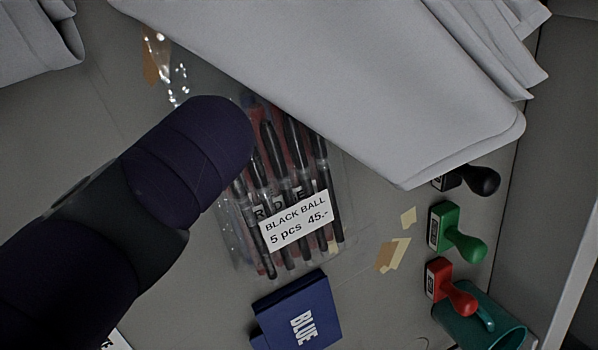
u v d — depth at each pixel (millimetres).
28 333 50
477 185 363
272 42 205
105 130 257
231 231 341
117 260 61
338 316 472
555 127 413
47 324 52
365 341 527
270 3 190
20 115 232
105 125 256
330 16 192
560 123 407
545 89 408
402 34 194
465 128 248
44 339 51
